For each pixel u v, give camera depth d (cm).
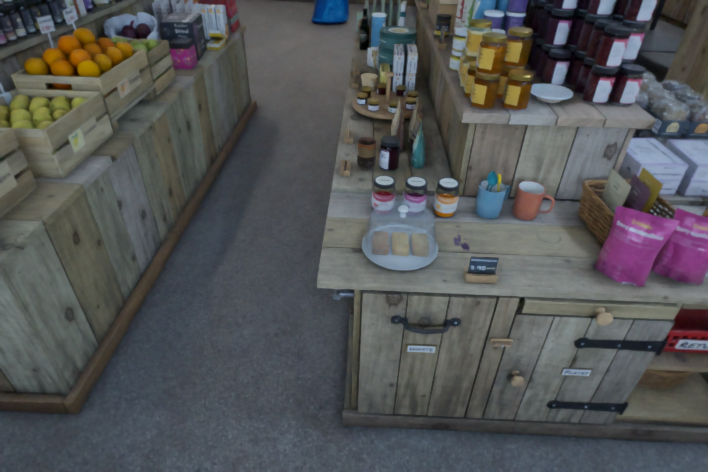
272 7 724.0
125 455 142.3
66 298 149.7
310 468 140.2
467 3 176.0
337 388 163.3
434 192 150.3
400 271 119.3
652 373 149.9
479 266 114.9
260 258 221.0
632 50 135.9
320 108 381.3
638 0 129.0
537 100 140.8
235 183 278.3
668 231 107.9
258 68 465.9
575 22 148.2
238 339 180.3
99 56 180.9
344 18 634.6
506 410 143.5
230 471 139.0
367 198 148.3
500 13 159.8
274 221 246.6
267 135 335.5
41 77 172.1
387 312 120.1
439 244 129.2
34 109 160.9
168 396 159.2
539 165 143.2
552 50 148.1
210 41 288.6
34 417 151.9
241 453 143.5
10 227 130.9
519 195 136.9
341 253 124.8
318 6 622.8
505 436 150.2
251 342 179.2
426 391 139.4
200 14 272.2
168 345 177.1
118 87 184.7
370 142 159.6
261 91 411.1
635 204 126.1
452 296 116.7
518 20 161.7
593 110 134.9
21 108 161.8
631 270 115.2
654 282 118.3
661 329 120.2
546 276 119.1
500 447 147.1
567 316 119.1
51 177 153.8
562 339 123.7
